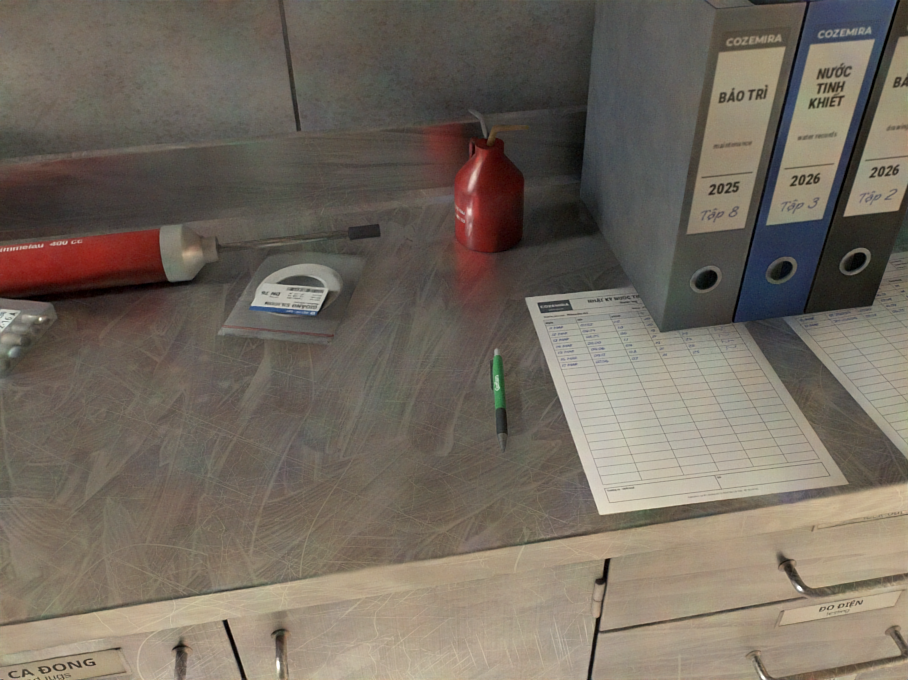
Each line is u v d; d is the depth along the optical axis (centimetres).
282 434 74.7
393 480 70.3
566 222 101.8
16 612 61.2
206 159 98.6
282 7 95.5
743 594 81.1
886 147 75.7
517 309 88.4
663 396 77.6
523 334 85.1
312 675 76.9
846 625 88.6
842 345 82.8
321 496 69.1
